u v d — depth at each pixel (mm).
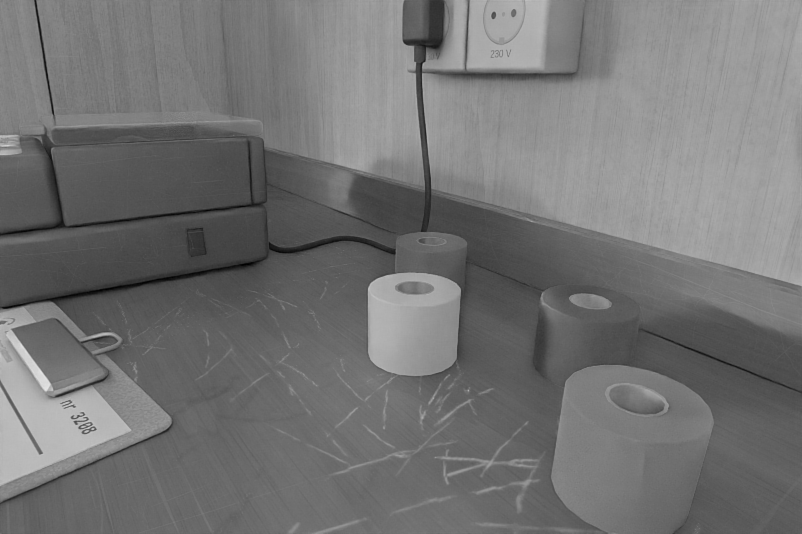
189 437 256
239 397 290
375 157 656
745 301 318
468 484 230
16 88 841
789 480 232
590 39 392
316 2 706
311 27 728
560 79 420
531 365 330
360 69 649
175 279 461
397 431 264
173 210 435
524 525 208
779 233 313
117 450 243
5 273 376
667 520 199
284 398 290
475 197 524
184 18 961
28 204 373
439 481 231
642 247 372
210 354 335
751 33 305
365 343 354
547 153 444
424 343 309
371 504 217
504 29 400
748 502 220
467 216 510
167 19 944
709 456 248
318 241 560
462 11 433
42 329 336
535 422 273
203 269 466
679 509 199
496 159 492
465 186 533
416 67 468
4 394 279
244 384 303
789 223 308
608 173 401
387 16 586
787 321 300
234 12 946
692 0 329
